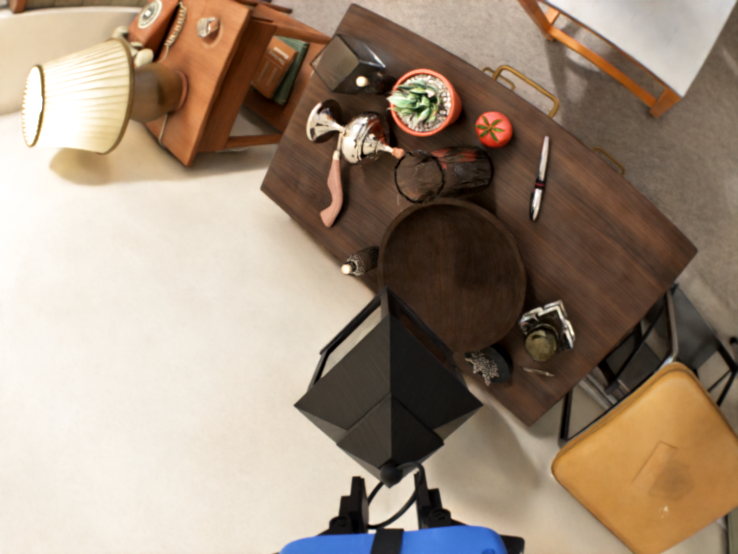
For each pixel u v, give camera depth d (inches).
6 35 24.19
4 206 24.23
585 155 23.70
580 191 24.55
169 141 39.55
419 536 6.79
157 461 19.66
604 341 26.33
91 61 25.31
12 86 29.46
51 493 14.73
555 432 38.10
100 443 18.41
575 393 45.10
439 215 28.02
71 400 18.98
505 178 26.75
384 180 31.05
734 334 37.92
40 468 15.21
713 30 17.35
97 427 18.92
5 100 29.75
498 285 28.14
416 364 14.14
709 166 35.13
